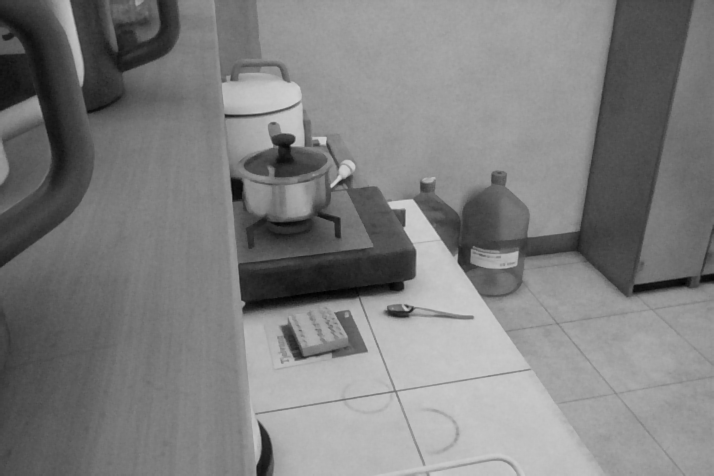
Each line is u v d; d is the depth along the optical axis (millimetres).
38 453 124
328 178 1073
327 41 2260
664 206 2372
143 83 379
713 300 2540
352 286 1054
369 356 937
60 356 150
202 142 283
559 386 2116
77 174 164
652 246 2449
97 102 326
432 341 965
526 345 2313
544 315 2475
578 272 2750
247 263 1016
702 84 2166
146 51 339
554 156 2668
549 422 811
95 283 179
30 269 187
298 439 795
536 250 2873
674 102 2176
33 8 145
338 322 977
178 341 155
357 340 969
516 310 2509
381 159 2512
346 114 2398
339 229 1070
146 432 128
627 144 2451
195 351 151
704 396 2059
